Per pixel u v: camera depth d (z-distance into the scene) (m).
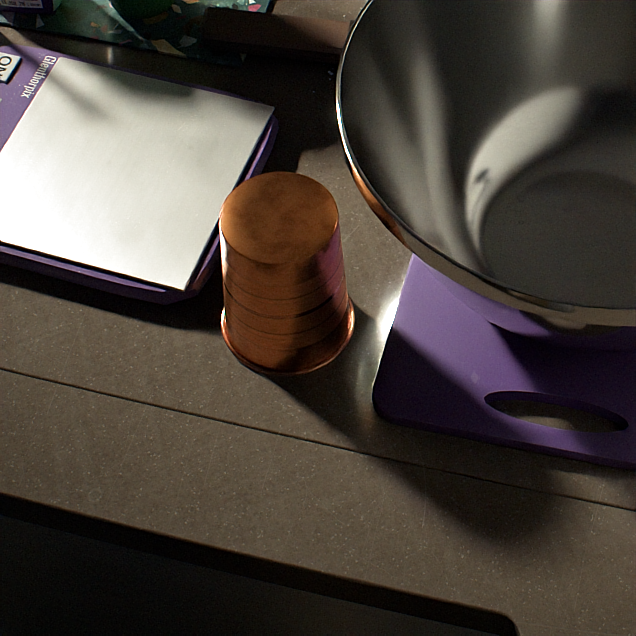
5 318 0.951
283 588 0.888
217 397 0.922
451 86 1.000
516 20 1.009
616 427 0.918
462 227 0.988
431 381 0.923
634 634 0.835
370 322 0.960
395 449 0.904
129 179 1.000
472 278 0.805
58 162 1.007
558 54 1.026
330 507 0.879
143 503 0.875
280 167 1.035
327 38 1.087
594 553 0.866
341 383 0.931
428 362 0.931
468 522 0.876
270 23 1.092
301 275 0.872
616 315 0.794
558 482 0.894
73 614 0.988
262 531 0.867
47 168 1.004
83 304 0.960
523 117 1.031
